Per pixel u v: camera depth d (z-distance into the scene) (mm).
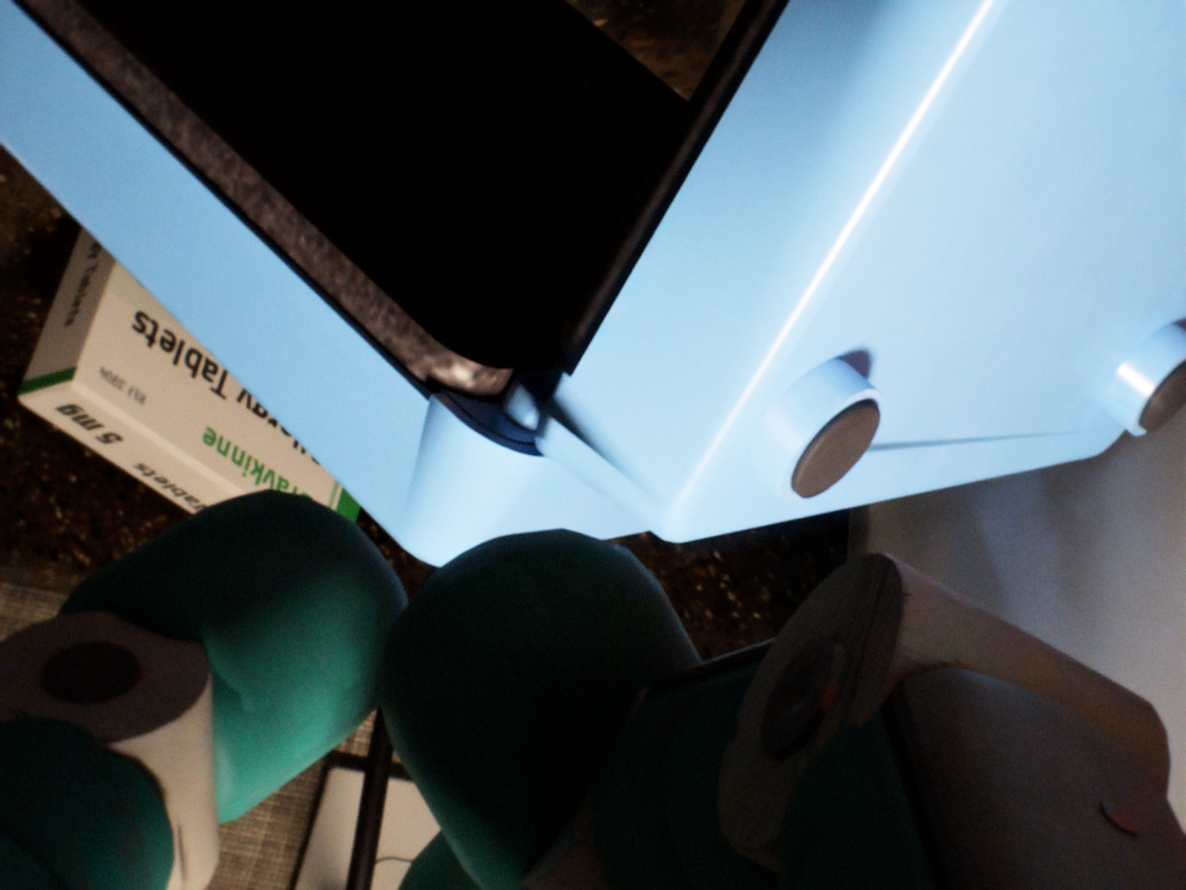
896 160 267
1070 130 295
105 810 159
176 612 173
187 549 179
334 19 406
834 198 270
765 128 273
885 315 290
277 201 316
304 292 312
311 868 646
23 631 173
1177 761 368
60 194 339
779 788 127
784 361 278
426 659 157
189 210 323
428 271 342
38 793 157
